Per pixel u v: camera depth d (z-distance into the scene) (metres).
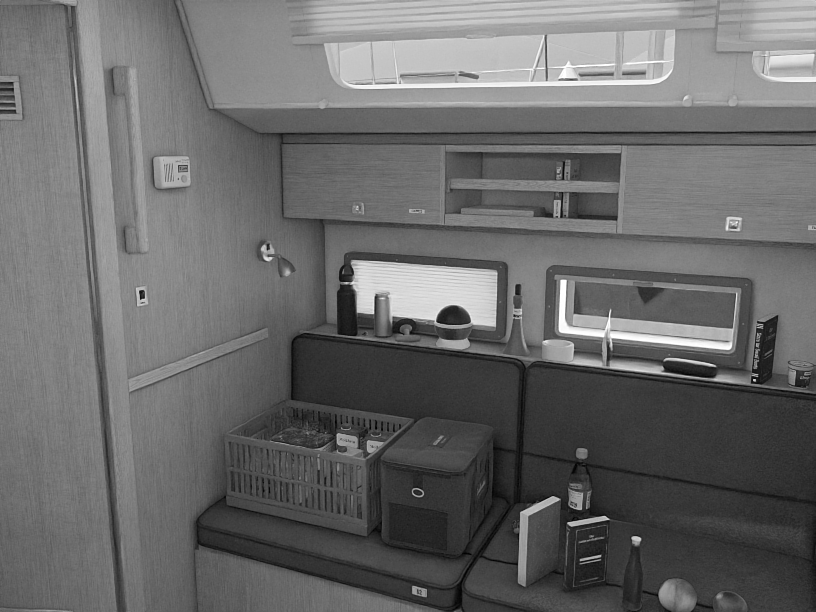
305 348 2.660
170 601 2.227
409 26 1.831
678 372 2.296
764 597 1.854
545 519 1.912
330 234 2.841
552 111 1.877
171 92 2.044
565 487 2.335
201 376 2.265
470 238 2.615
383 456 2.065
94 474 1.972
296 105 2.089
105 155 1.839
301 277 2.729
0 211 1.841
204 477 2.321
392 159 2.375
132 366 2.002
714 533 2.167
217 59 2.098
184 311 2.170
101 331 1.906
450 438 2.188
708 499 2.164
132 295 1.980
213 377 2.318
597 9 1.661
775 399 2.065
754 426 2.088
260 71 2.072
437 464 2.005
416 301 2.725
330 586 2.111
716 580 1.922
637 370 2.268
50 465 1.976
